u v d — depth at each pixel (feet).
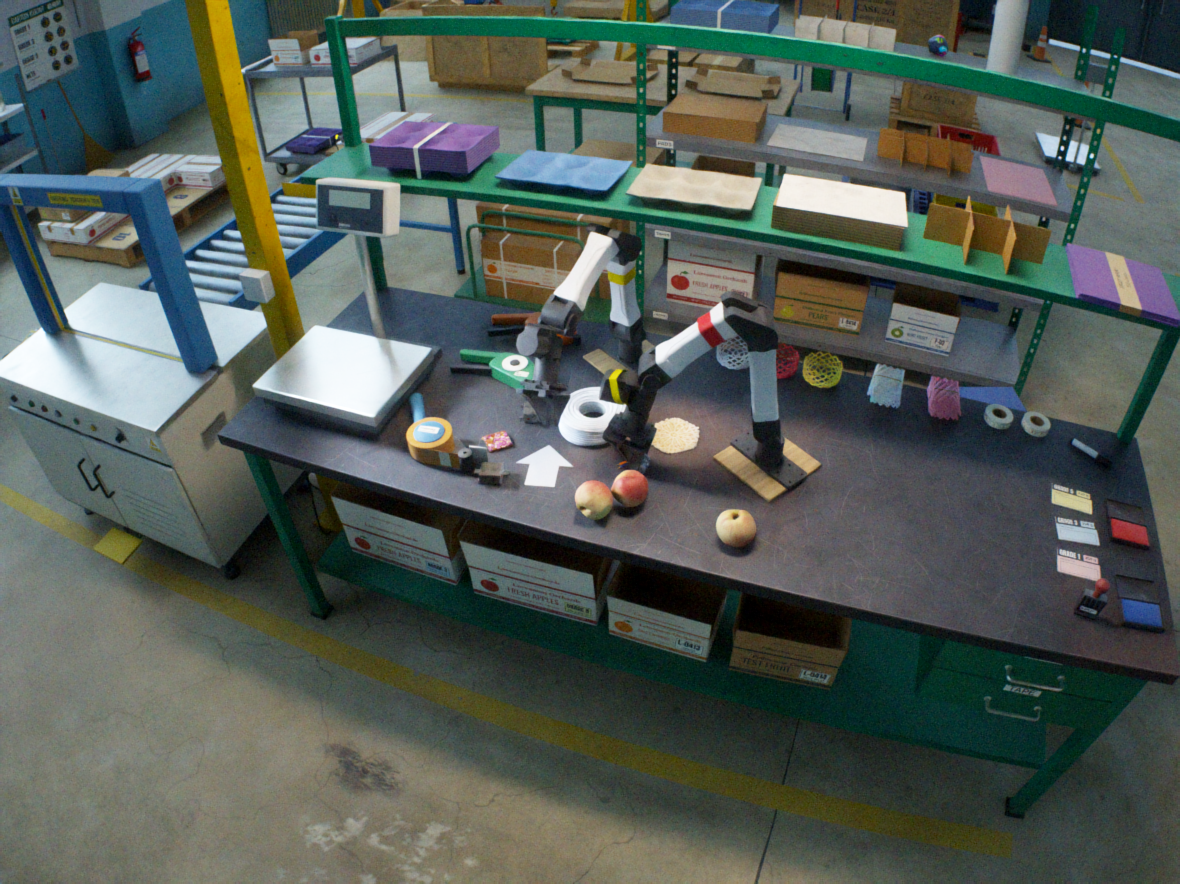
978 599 4.973
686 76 14.787
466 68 22.096
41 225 15.339
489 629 7.708
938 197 13.634
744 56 8.988
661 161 16.070
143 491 7.881
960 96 18.722
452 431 6.240
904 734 6.501
